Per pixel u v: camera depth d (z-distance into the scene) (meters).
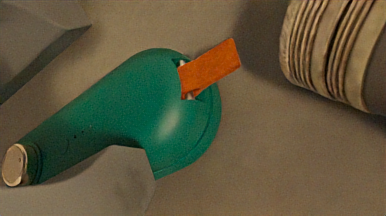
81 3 0.208
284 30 0.094
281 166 0.127
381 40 0.078
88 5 0.204
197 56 0.153
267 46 0.134
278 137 0.128
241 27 0.141
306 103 0.123
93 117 0.153
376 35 0.077
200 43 0.153
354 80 0.086
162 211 0.159
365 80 0.084
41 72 0.230
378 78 0.081
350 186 0.113
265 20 0.135
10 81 0.123
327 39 0.086
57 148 0.167
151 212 0.163
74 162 0.159
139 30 0.177
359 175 0.111
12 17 0.091
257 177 0.132
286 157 0.126
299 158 0.123
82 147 0.156
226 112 0.143
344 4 0.081
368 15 0.078
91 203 0.085
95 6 0.200
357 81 0.085
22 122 0.240
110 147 0.102
